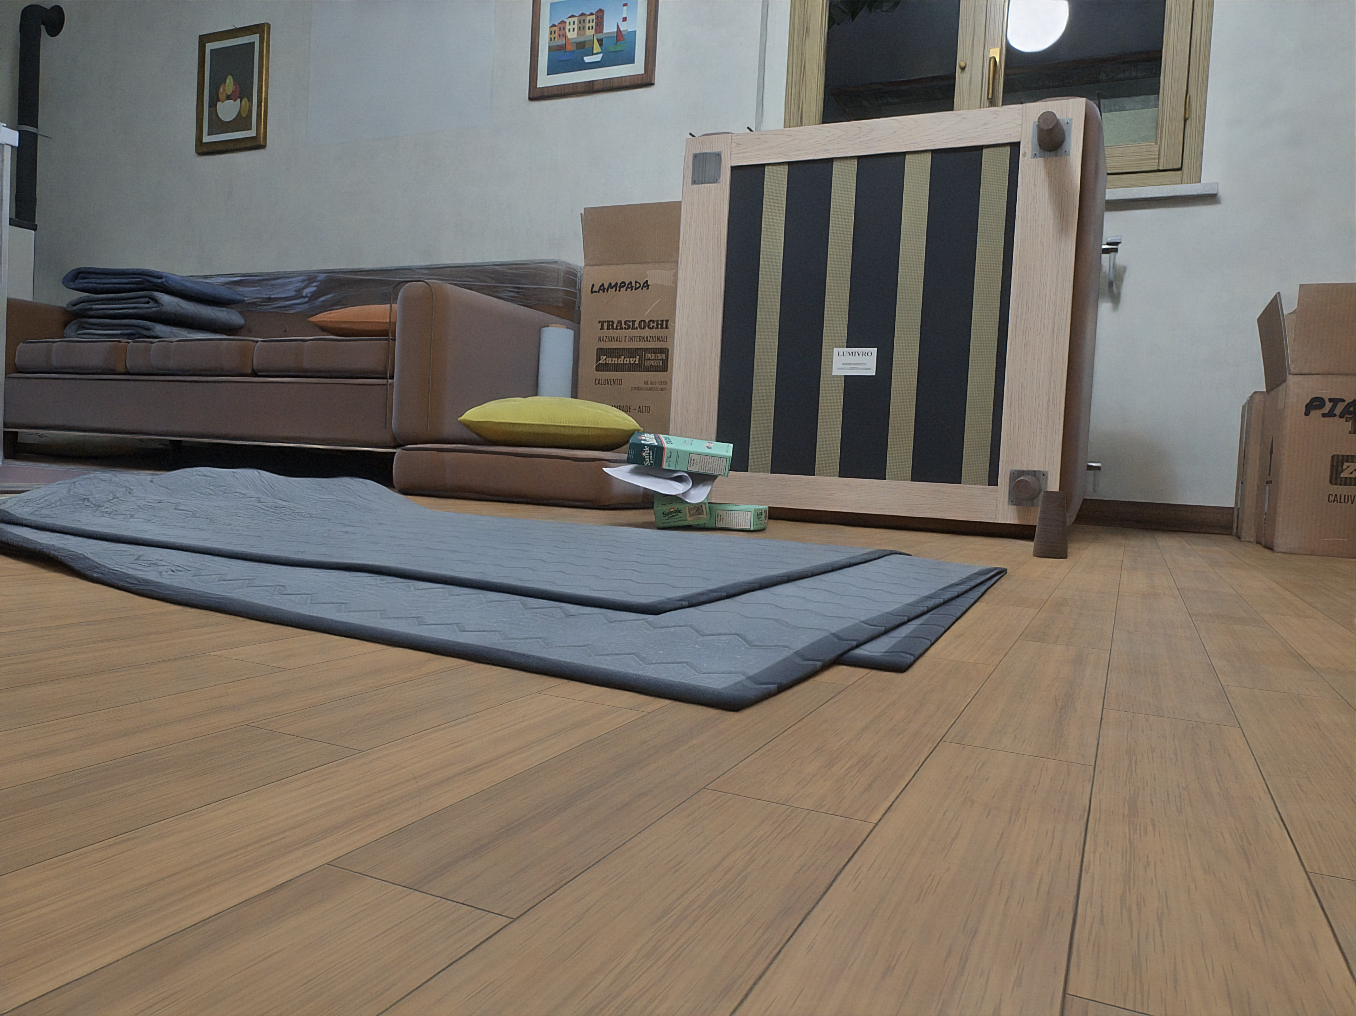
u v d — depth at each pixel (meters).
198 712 0.389
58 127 4.601
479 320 2.701
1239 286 2.570
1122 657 0.630
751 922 0.235
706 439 2.130
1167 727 0.451
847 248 1.998
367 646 0.536
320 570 0.720
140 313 3.313
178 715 0.384
